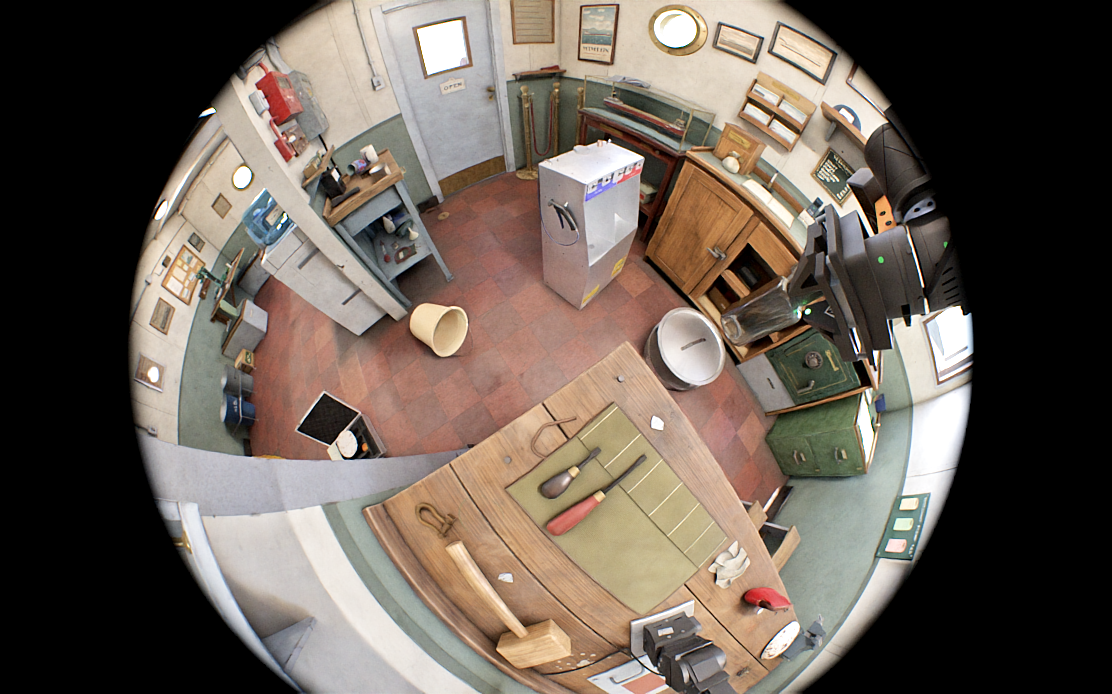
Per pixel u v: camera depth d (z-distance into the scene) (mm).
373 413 1225
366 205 767
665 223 1188
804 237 592
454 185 1842
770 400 1122
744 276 1058
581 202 768
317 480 225
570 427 383
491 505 338
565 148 1951
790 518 732
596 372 414
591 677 169
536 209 1783
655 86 799
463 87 996
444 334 1393
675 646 151
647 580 277
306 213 516
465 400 1266
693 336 1112
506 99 1255
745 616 192
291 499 154
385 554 249
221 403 739
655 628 209
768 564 246
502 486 350
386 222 1243
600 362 420
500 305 1463
